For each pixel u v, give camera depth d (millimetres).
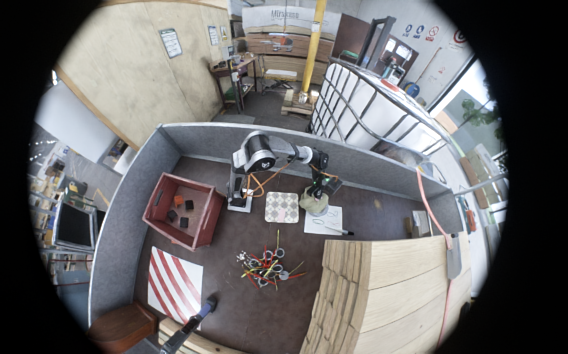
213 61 1382
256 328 293
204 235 437
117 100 412
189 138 593
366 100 470
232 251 488
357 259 230
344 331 124
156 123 913
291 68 2675
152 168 530
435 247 139
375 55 716
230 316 321
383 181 545
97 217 456
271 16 1385
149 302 269
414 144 429
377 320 94
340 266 284
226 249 491
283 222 558
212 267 442
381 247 187
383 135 468
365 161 454
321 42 1769
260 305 360
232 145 591
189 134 558
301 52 2172
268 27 1672
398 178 468
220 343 227
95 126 458
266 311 344
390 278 143
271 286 409
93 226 381
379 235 488
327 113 1016
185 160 743
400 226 492
